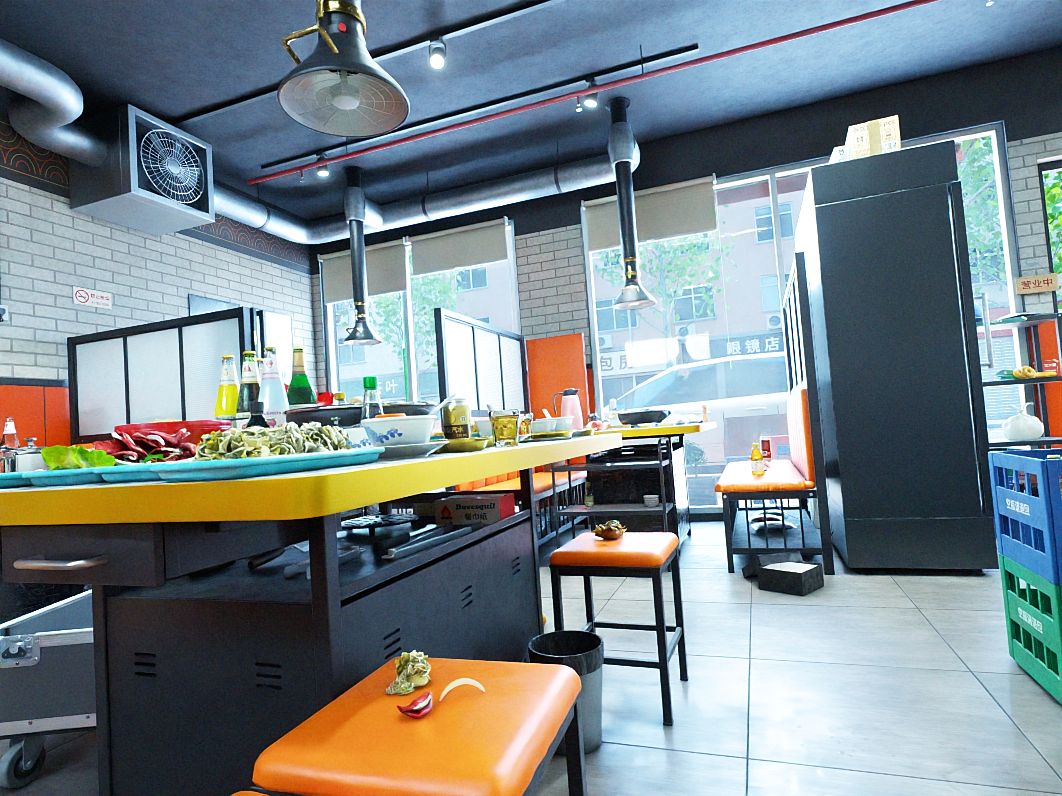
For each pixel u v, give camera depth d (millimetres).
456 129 3982
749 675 1811
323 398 1800
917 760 1317
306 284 5824
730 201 5077
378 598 992
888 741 1399
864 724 1482
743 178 4560
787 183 4939
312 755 664
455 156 4801
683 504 3834
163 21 3085
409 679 801
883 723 1480
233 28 3173
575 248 4976
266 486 572
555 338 4792
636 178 4812
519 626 1531
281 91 1378
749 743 1433
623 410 4294
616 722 1580
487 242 5231
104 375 3599
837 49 3737
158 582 671
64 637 1450
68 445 3690
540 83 3875
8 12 2950
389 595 1021
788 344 4213
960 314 2685
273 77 3615
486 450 996
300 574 1104
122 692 1017
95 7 2957
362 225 4875
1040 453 1760
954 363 2688
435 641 1147
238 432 642
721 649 2026
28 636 1453
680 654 1810
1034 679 1653
